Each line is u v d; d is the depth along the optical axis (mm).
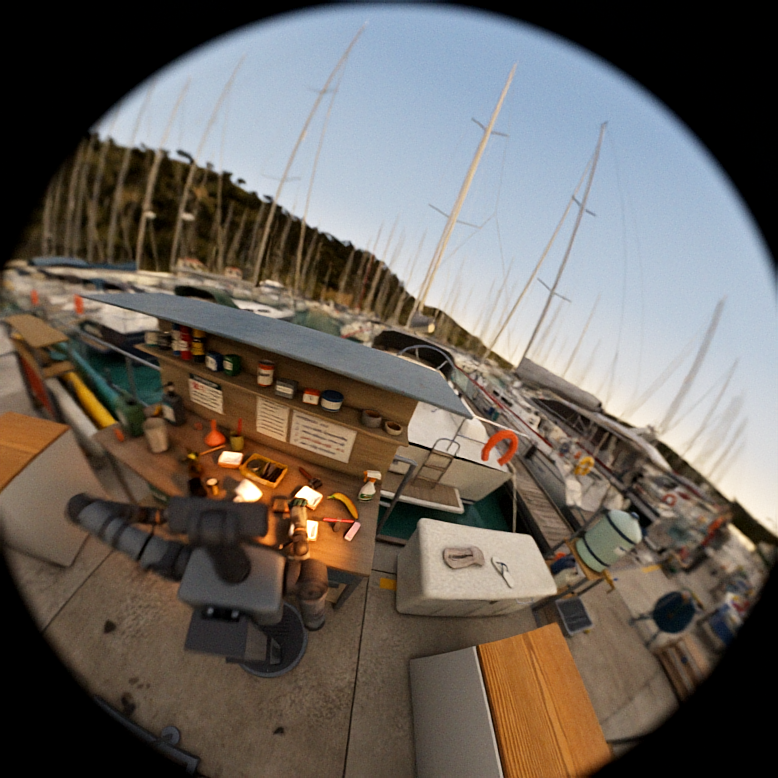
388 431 931
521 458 4938
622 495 3697
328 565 711
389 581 1405
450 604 1028
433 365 6240
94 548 549
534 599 1079
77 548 450
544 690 372
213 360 825
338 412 944
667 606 820
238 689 464
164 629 516
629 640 883
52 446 396
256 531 279
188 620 637
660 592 1426
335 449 1141
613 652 818
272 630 726
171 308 541
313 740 361
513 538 1445
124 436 692
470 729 318
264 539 696
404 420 1050
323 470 1185
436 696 554
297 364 949
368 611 1147
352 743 387
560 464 4044
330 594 1072
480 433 3172
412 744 413
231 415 1098
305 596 386
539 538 2351
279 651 608
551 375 6435
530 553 1325
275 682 576
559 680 398
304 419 1069
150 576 694
